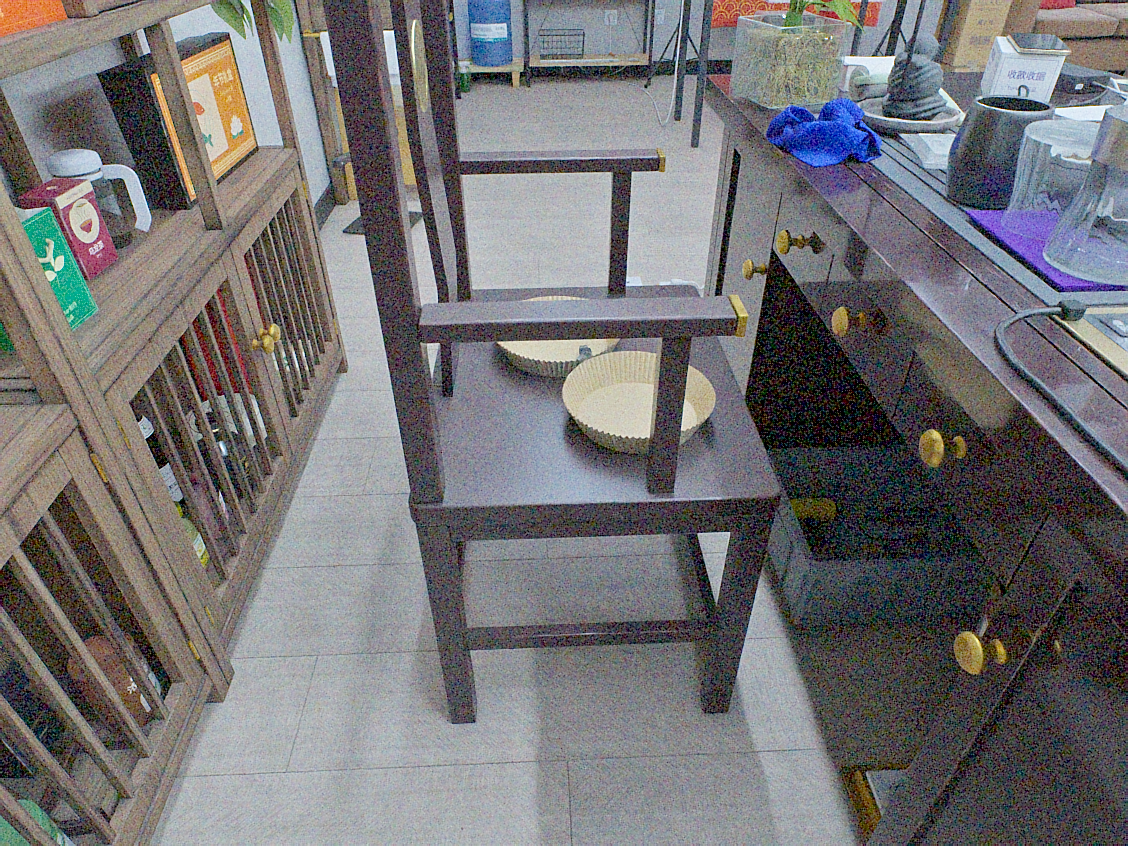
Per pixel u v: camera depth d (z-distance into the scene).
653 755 1.054
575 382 0.971
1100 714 0.493
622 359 1.009
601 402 0.979
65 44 0.790
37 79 1.189
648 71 4.579
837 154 0.946
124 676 0.951
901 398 0.737
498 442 0.910
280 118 1.506
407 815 0.987
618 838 0.962
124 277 1.031
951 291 0.649
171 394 1.009
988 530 0.598
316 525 1.438
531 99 4.340
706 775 1.030
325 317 1.743
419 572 1.338
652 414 0.784
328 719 1.101
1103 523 0.436
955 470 0.644
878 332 0.783
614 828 0.972
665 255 2.488
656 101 4.287
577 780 1.025
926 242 0.739
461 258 1.182
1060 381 0.530
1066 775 0.527
